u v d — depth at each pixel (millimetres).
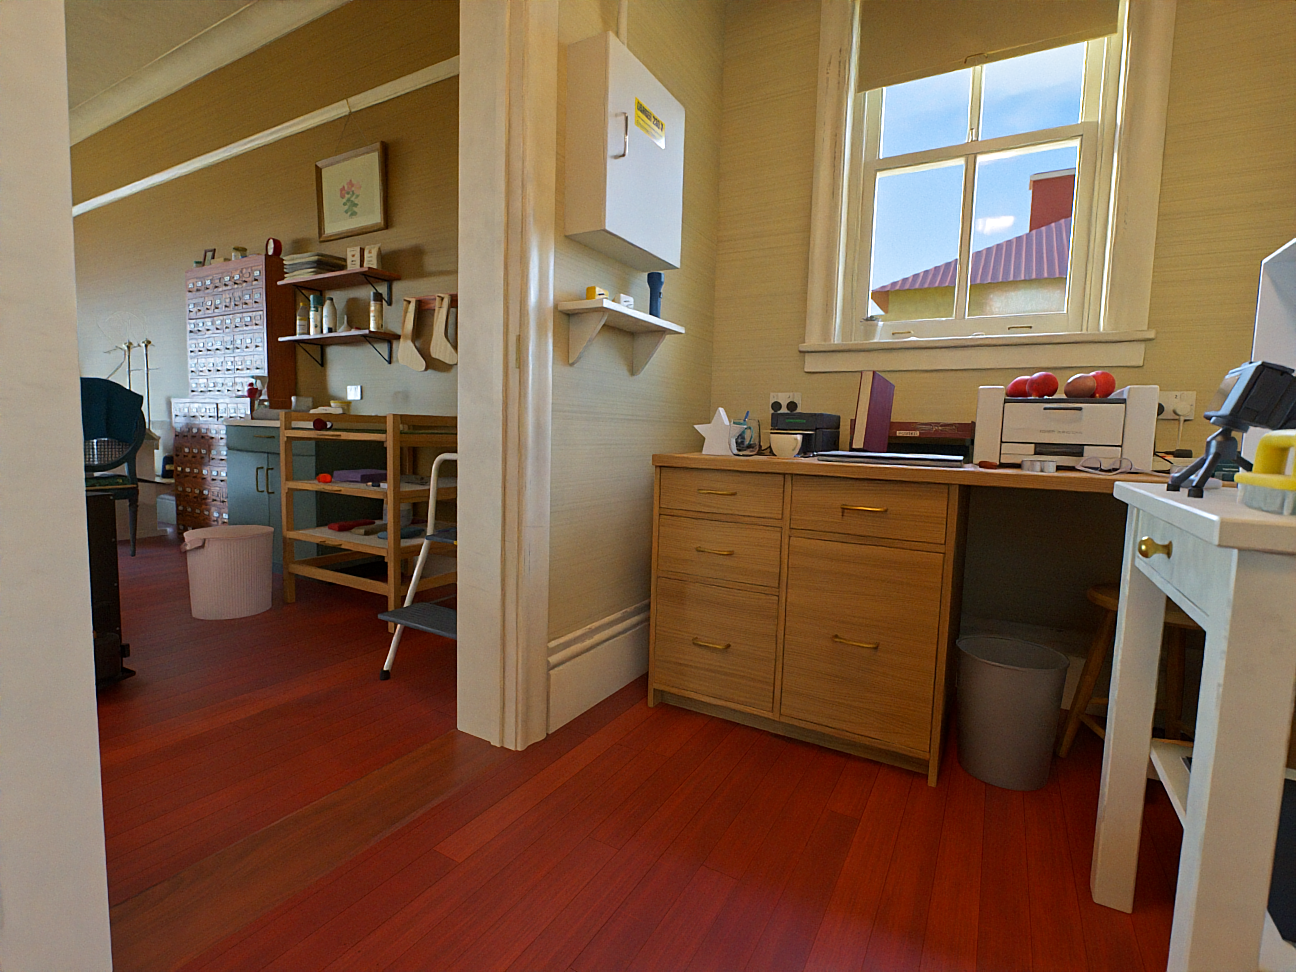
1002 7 1889
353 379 3482
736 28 2262
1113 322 1754
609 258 1740
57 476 700
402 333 3172
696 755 1537
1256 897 583
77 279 5263
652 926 1000
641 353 1869
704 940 975
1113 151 1808
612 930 989
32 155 662
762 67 2224
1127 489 971
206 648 2145
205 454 3803
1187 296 1681
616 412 1827
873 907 1054
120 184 4762
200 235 4213
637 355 1877
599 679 1814
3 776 669
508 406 1473
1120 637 1039
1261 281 957
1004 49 1894
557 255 1543
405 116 3149
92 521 1788
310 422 2874
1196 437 1690
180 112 4252
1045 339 1821
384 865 1119
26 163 658
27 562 679
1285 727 566
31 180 663
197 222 4223
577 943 962
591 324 1570
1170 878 1141
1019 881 1125
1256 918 584
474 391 1525
